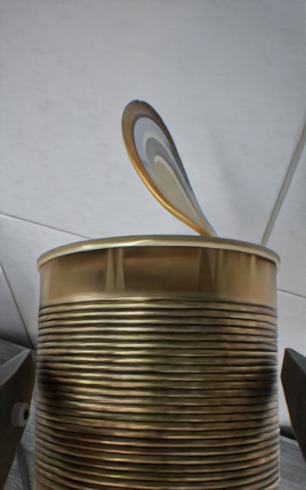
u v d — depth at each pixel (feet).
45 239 1.056
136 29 0.594
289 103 0.600
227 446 0.352
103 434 0.353
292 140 0.641
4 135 0.836
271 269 0.402
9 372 0.370
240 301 0.365
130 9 0.575
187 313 0.348
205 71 0.607
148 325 0.348
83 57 0.654
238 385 0.359
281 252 0.821
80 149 0.797
